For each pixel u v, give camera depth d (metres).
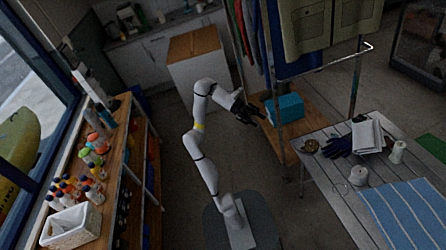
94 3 3.263
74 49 2.284
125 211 1.657
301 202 1.854
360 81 2.653
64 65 2.232
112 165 1.618
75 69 1.867
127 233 1.577
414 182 1.052
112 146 1.774
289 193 1.935
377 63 2.793
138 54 3.268
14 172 1.411
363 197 1.066
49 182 1.575
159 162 2.448
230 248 1.463
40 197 1.493
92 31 3.059
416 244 0.892
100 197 1.374
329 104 2.531
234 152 2.418
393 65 2.649
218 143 2.574
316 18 1.036
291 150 1.961
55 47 2.127
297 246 1.641
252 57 1.990
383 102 2.345
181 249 1.852
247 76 2.502
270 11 1.408
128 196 1.753
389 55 2.836
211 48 2.488
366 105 2.378
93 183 1.419
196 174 2.350
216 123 2.824
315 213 1.765
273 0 1.363
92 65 2.723
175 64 2.538
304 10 1.011
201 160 1.265
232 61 3.679
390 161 1.157
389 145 1.174
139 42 3.170
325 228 1.673
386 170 1.130
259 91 2.655
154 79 3.548
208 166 1.276
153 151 2.550
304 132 2.060
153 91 3.742
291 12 0.997
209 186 1.305
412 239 0.907
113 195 1.418
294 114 2.140
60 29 2.315
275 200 1.926
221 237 1.527
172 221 2.049
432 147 1.413
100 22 3.424
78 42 2.584
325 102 2.569
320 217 1.735
